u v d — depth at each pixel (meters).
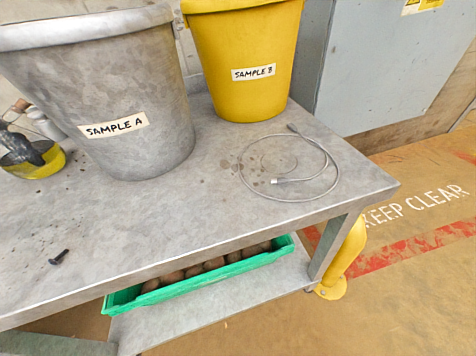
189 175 0.379
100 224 0.317
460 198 1.037
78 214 0.338
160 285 0.668
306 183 0.329
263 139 0.438
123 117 0.283
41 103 0.263
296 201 0.301
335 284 0.806
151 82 0.282
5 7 0.490
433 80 0.780
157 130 0.326
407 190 1.109
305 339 0.701
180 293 0.692
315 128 0.446
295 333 0.715
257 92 0.434
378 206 1.056
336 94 0.692
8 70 0.231
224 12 0.329
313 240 0.960
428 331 0.685
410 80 0.746
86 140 0.305
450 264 0.823
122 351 0.617
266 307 0.782
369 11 0.541
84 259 0.275
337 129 0.810
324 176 0.335
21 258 0.289
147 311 0.686
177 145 0.376
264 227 0.278
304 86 0.731
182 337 0.746
